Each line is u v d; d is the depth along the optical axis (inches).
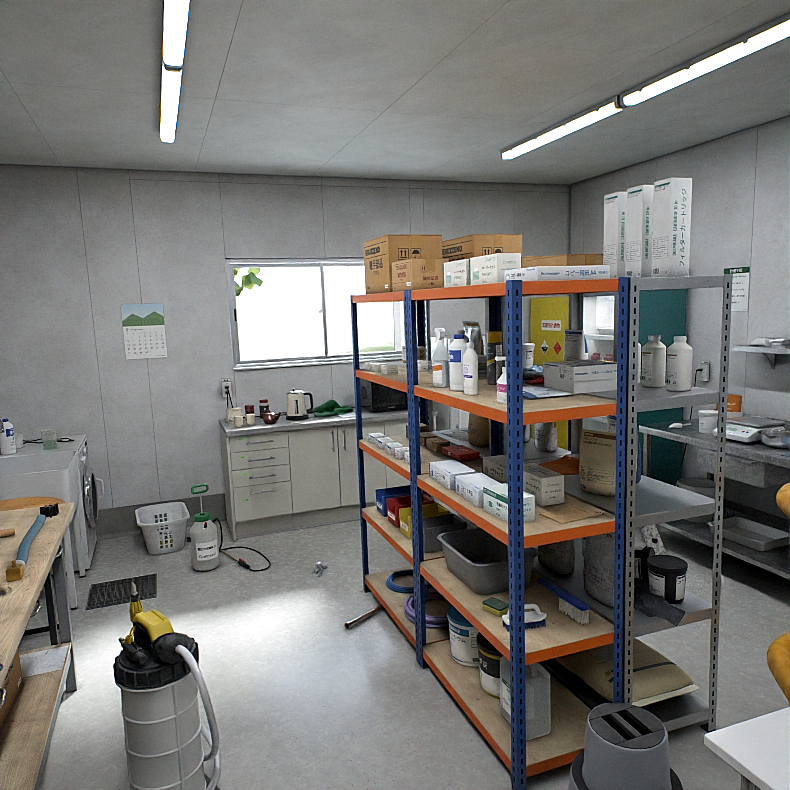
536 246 247.06
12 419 192.79
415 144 176.37
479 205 236.62
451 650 121.40
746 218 177.36
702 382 196.20
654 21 103.82
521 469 86.12
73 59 110.68
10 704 101.28
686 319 199.96
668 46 114.45
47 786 98.51
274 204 211.15
